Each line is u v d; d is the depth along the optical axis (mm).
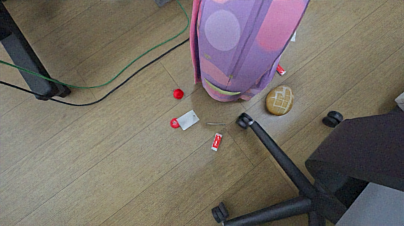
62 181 556
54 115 583
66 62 608
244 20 215
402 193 133
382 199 141
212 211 516
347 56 622
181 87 601
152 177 560
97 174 560
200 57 333
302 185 437
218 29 235
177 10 639
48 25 626
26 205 545
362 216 143
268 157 573
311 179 565
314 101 599
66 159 565
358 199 157
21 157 564
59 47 615
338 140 148
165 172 563
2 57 608
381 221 130
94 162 565
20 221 539
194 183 559
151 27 629
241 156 572
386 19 643
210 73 368
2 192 550
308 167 188
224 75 335
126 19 632
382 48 628
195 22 283
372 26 639
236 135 581
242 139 580
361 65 618
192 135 579
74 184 555
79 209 545
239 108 593
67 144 571
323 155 148
